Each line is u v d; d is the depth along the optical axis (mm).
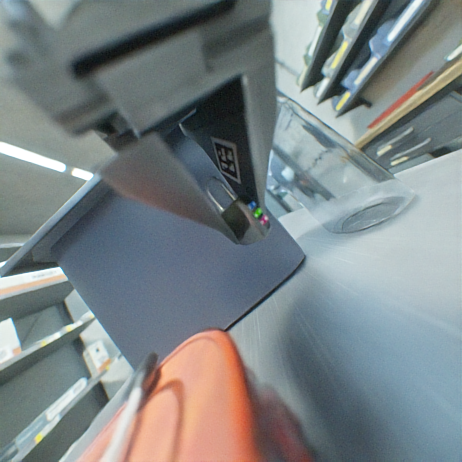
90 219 147
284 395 52
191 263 131
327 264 99
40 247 142
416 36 646
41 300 821
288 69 1209
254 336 93
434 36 612
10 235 1059
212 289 127
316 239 147
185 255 132
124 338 133
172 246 134
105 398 856
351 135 1200
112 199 146
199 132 82
